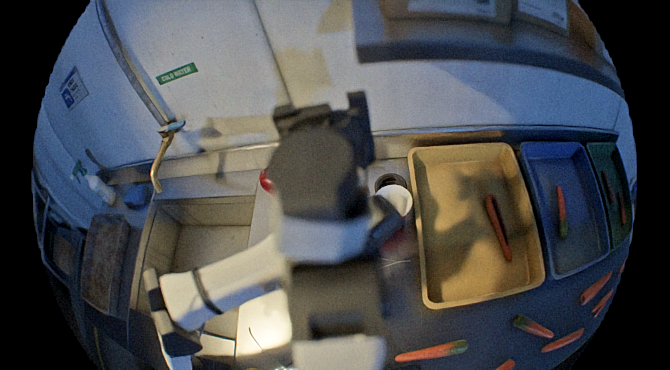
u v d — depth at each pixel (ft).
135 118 2.218
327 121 0.891
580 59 0.633
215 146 2.597
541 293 1.599
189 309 0.867
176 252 3.175
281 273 1.028
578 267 1.557
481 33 0.740
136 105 2.077
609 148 1.912
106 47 1.443
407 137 2.318
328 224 0.553
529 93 1.825
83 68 1.522
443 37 0.741
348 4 1.442
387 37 0.775
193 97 2.064
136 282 2.362
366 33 0.806
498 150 2.242
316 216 0.542
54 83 1.414
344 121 0.906
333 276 0.683
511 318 1.580
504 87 1.833
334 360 0.550
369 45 0.771
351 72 1.886
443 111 2.131
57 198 4.283
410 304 1.848
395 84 1.951
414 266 2.000
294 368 1.707
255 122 2.326
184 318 0.847
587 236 1.667
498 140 2.252
